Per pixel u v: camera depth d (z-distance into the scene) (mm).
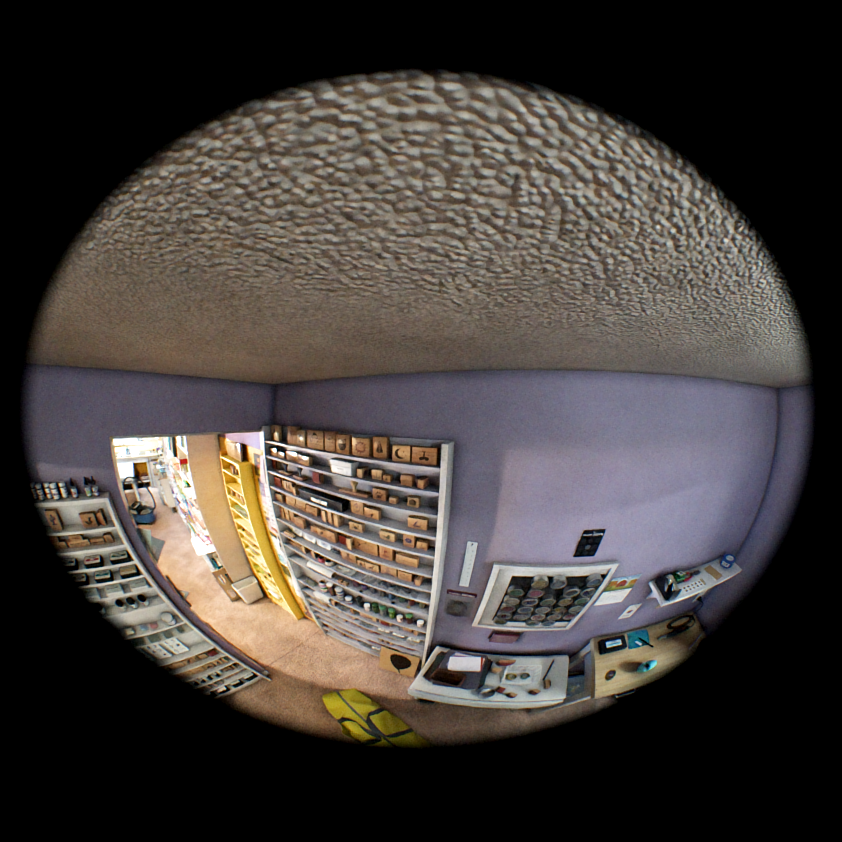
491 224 92
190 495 1079
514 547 555
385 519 702
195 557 1307
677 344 192
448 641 598
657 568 307
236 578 1089
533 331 280
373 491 702
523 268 138
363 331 311
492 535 585
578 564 455
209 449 1235
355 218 89
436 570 572
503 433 591
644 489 407
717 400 284
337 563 816
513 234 99
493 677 271
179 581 778
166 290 100
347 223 93
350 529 743
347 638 812
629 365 379
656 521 366
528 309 213
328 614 841
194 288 119
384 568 684
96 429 199
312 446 798
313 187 56
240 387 803
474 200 73
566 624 399
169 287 99
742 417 207
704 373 276
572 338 284
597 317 197
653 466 402
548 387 545
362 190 65
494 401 602
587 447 497
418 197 73
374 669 554
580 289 149
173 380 509
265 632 694
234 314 199
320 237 104
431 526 654
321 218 84
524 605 470
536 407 558
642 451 424
